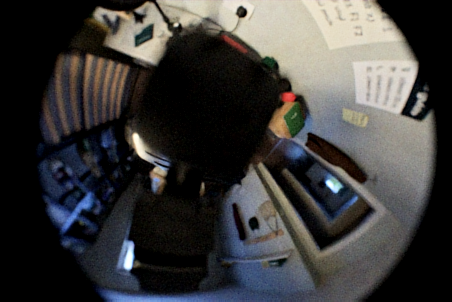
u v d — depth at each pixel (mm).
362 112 121
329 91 228
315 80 249
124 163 852
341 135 354
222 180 115
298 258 330
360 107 120
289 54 222
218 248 1133
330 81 182
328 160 544
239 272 560
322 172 2352
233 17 130
